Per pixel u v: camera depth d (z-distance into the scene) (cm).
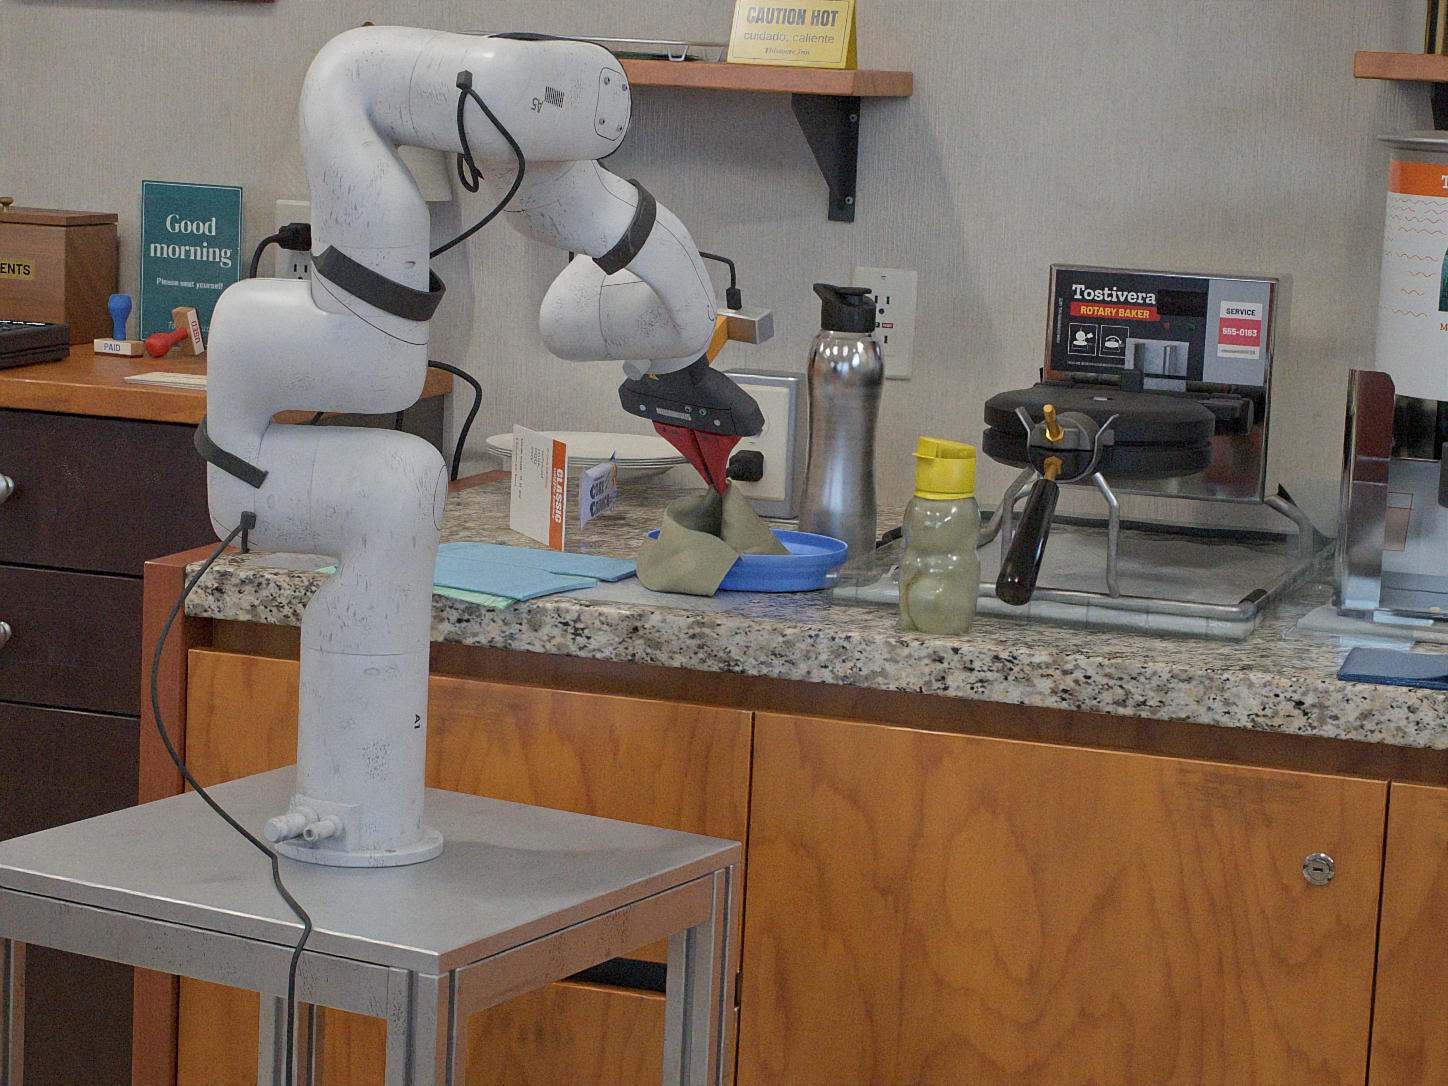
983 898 279.6
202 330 376.1
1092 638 282.8
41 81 386.0
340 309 244.8
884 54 354.6
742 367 363.7
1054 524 351.2
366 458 248.5
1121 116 347.5
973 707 283.0
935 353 356.7
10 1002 250.4
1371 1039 273.0
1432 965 268.5
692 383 288.8
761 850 285.3
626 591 294.9
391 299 244.2
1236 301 321.3
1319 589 315.6
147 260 377.8
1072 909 277.3
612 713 288.1
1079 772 275.8
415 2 370.5
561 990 292.7
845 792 282.3
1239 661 275.2
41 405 338.8
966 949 280.6
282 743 298.3
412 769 253.1
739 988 289.8
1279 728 269.5
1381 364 301.8
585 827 266.6
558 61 246.1
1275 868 271.6
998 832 278.5
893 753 280.6
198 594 298.5
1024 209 351.9
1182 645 281.5
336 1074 300.6
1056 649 276.7
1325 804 269.7
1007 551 293.1
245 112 378.5
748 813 285.8
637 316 273.0
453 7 369.2
